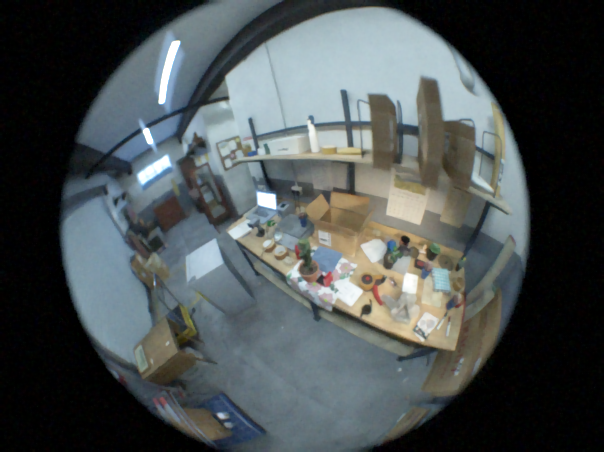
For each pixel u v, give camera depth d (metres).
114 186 1.928
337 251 1.074
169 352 0.597
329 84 0.713
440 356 0.492
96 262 0.571
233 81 1.131
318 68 0.656
